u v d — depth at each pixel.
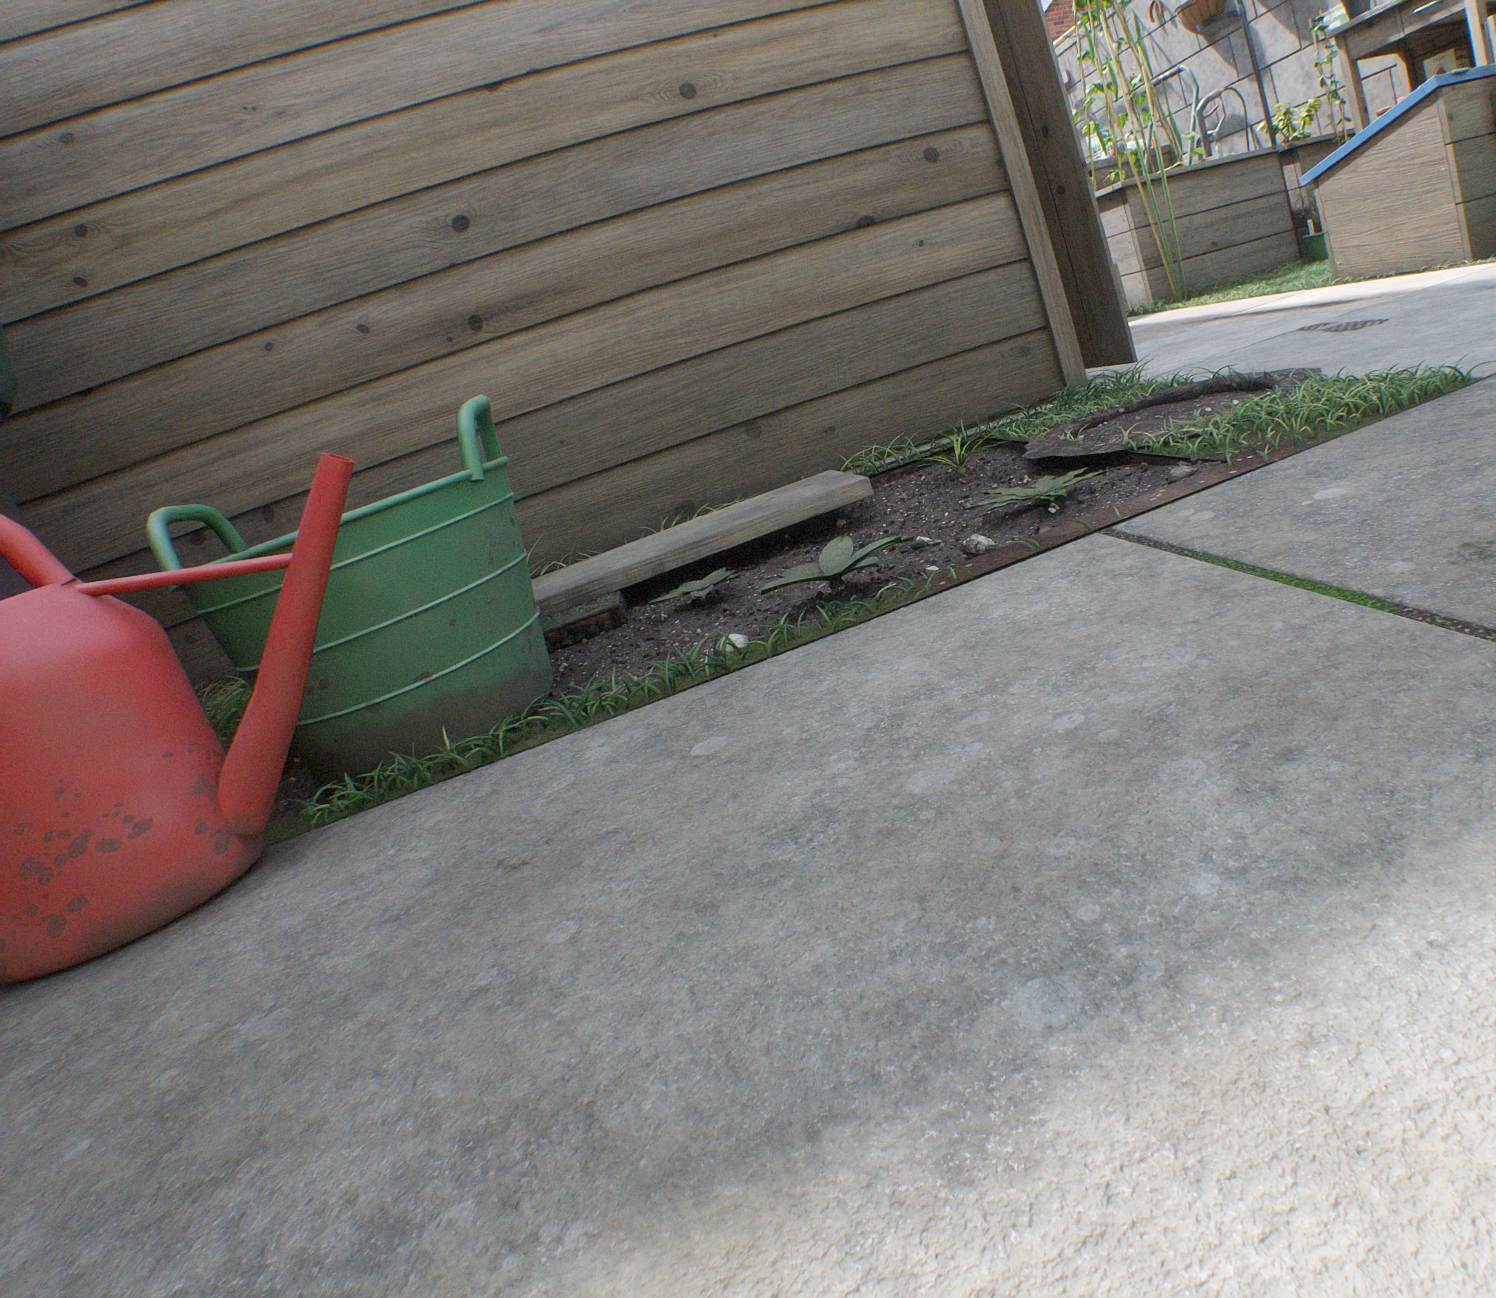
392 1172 0.274
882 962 0.318
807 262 1.416
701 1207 0.234
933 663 0.588
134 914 0.503
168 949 0.487
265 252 1.192
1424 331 1.229
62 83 1.077
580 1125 0.276
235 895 0.540
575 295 1.325
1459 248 1.934
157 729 0.524
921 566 0.925
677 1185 0.243
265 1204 0.271
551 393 1.339
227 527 0.824
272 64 1.155
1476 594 0.441
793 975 0.325
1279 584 0.537
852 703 0.564
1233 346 1.650
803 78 1.365
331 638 0.689
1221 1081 0.226
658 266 1.353
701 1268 0.215
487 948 0.399
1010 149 1.466
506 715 0.790
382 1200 0.262
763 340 1.422
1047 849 0.356
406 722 0.730
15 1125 0.350
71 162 1.096
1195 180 3.154
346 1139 0.294
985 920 0.325
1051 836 0.364
